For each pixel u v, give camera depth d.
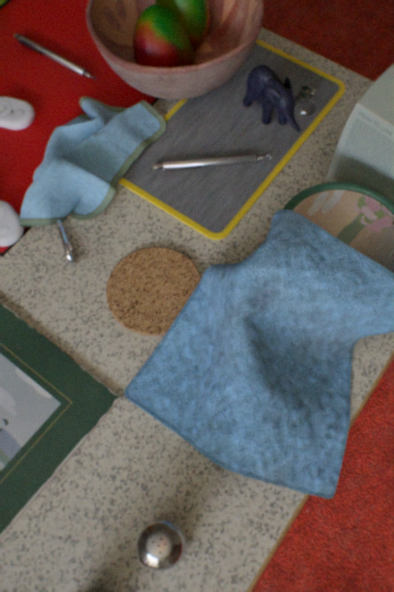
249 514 0.479
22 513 0.477
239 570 0.461
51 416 0.510
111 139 0.623
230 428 0.461
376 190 0.575
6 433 0.503
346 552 1.133
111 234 0.595
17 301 0.563
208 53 0.689
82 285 0.570
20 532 0.473
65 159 0.582
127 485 0.489
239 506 0.481
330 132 0.652
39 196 0.578
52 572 0.460
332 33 1.751
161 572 0.460
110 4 0.653
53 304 0.561
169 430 0.509
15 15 0.734
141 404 0.514
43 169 0.602
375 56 1.709
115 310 0.552
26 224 0.581
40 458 0.494
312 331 0.503
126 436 0.506
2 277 0.574
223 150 0.637
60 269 0.578
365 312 0.482
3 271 0.577
